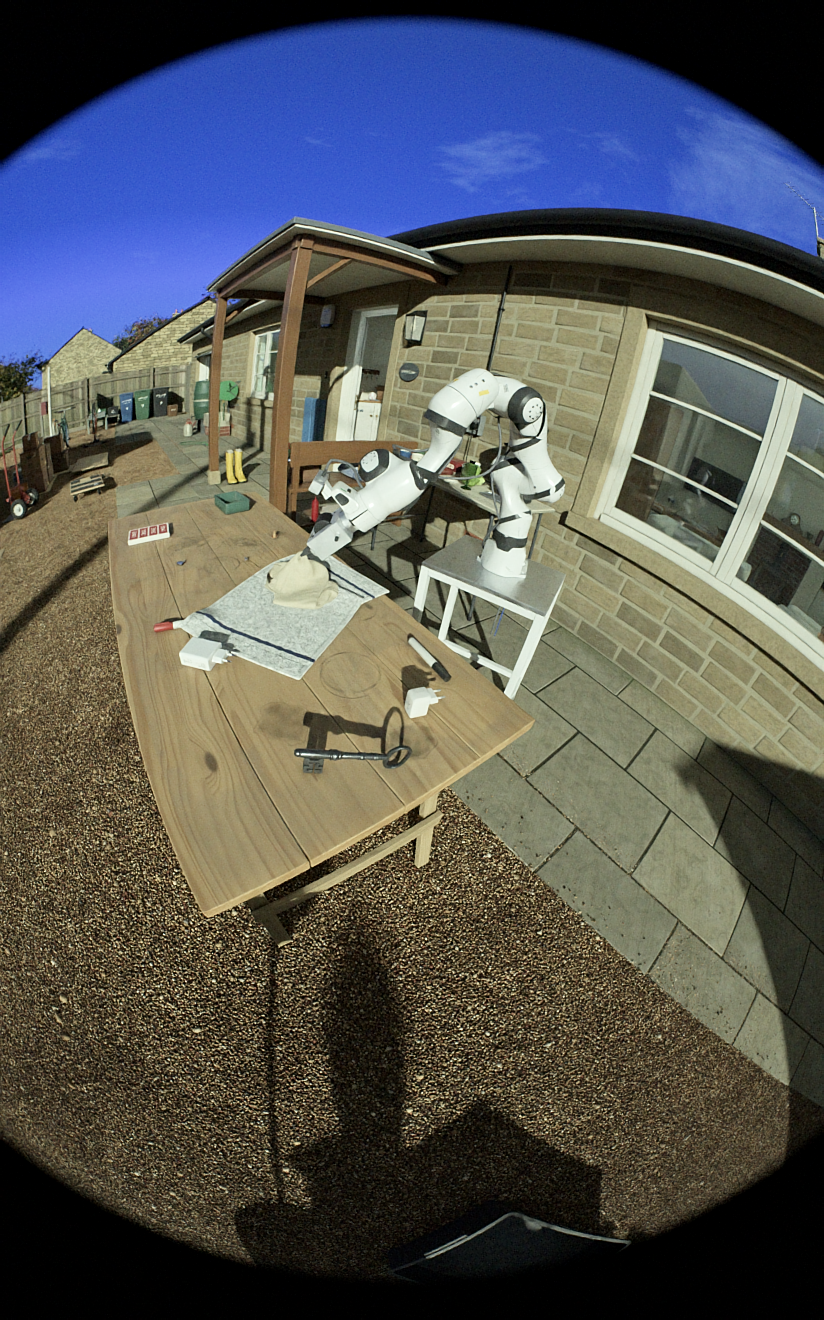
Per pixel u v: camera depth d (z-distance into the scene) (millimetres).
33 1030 348
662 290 1180
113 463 4742
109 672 1580
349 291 2941
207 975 770
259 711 654
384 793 572
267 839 479
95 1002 556
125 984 647
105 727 1345
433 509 3167
